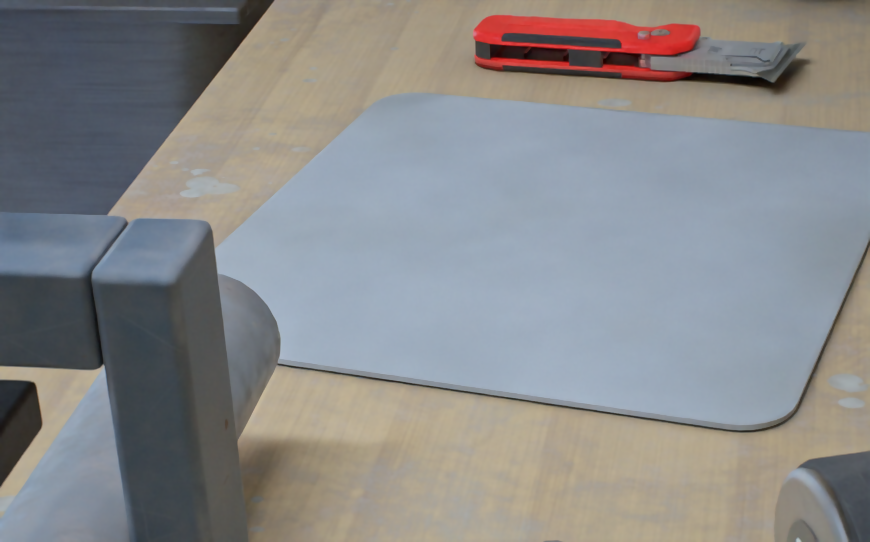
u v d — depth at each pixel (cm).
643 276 81.1
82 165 139.3
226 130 99.4
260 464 70.4
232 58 109.0
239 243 86.4
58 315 42.0
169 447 43.0
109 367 42.4
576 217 86.7
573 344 76.3
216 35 133.6
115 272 41.3
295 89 104.1
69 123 137.7
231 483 45.6
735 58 100.2
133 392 42.5
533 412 72.5
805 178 89.0
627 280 80.9
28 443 46.9
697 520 65.5
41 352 42.5
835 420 70.7
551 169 91.6
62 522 53.3
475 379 74.3
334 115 100.4
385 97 101.3
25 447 46.7
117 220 43.6
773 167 90.3
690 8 111.9
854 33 106.6
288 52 109.3
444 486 68.3
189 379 42.3
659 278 80.9
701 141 93.6
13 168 140.6
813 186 88.1
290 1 117.4
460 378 74.4
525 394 73.0
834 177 88.9
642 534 65.0
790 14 109.9
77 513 53.8
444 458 70.0
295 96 103.2
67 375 77.2
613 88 101.4
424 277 82.3
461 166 92.6
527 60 104.2
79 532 53.1
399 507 67.3
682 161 91.6
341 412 73.3
